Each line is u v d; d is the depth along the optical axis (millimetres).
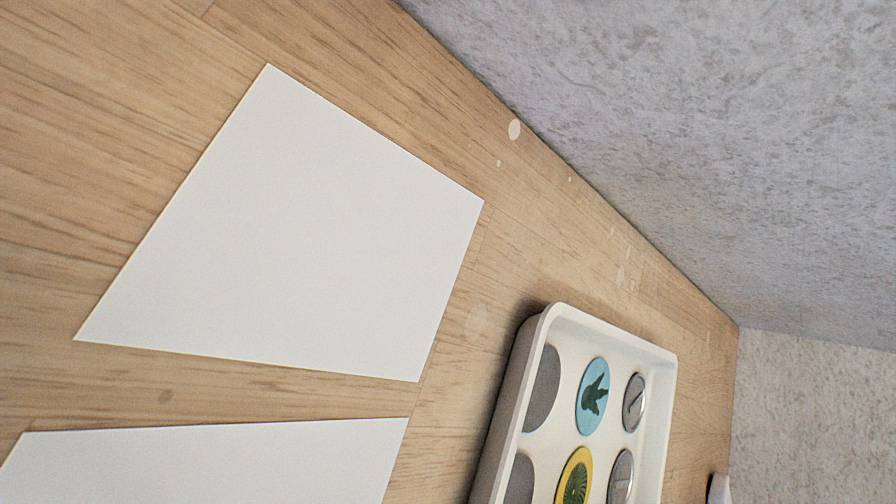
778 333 961
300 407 200
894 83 224
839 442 835
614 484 447
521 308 336
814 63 224
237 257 180
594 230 435
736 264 572
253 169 185
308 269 203
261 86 189
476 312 295
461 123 288
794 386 904
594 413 416
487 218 306
